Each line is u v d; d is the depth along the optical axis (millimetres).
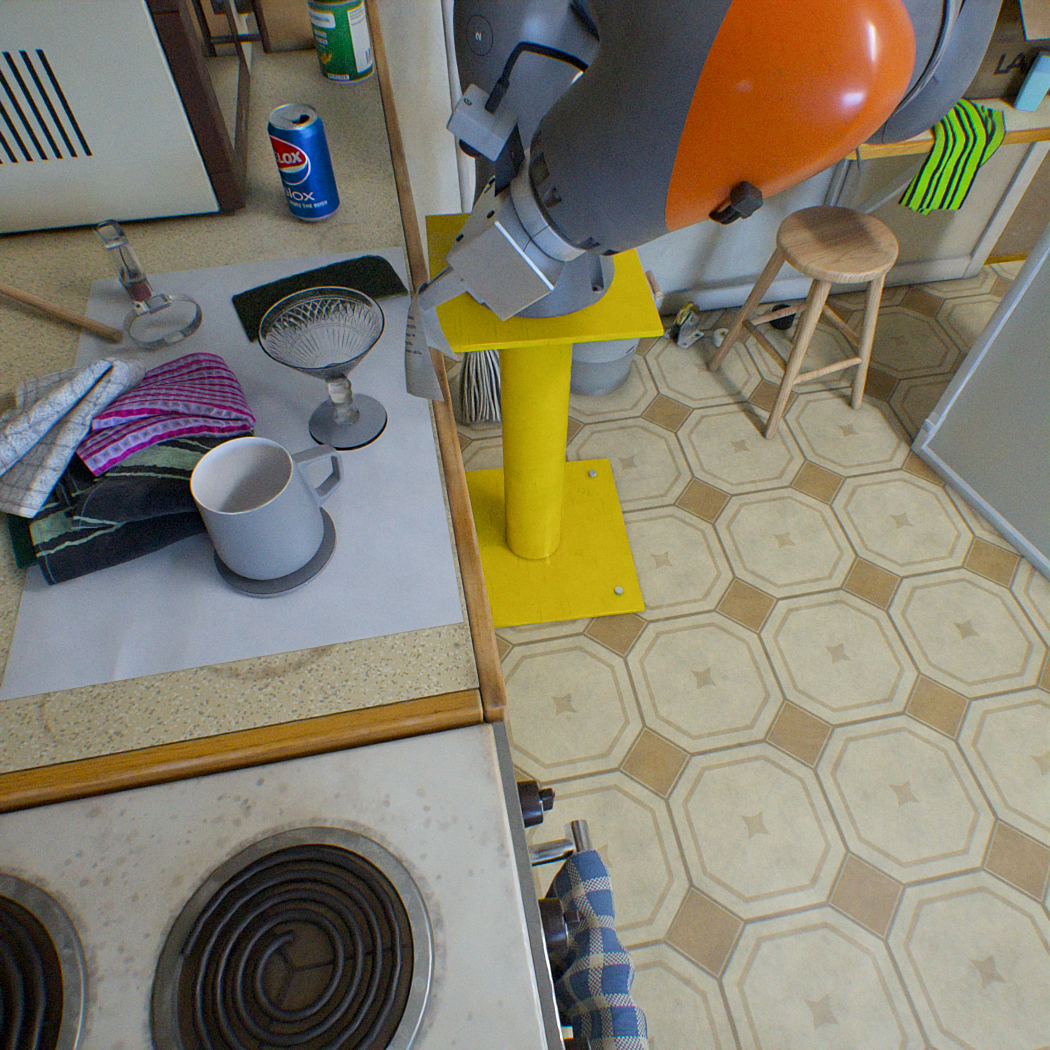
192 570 652
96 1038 471
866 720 1528
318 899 509
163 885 522
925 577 1726
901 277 2309
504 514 1807
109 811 550
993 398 1700
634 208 441
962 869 1366
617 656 1606
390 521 684
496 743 584
